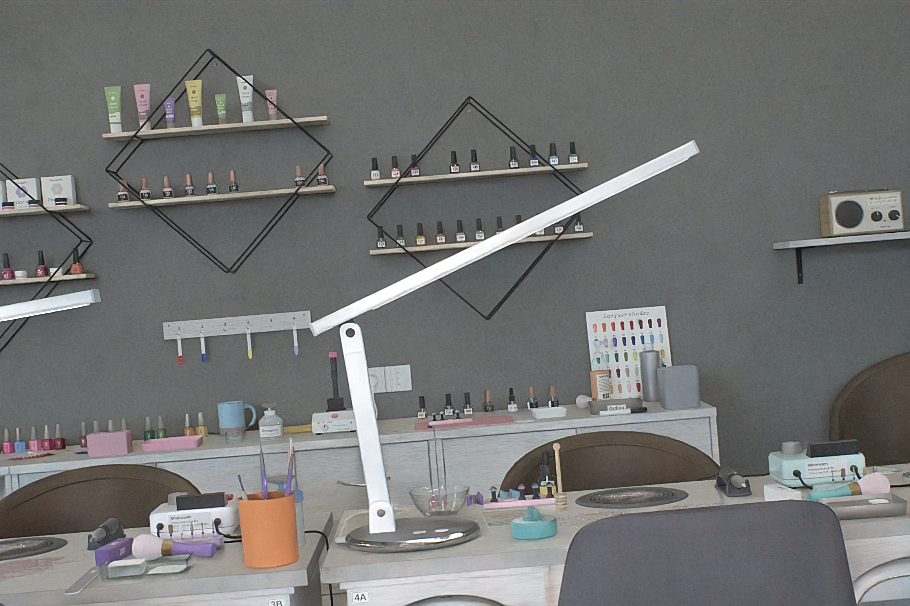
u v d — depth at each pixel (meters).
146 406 4.367
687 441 3.938
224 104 4.245
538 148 4.368
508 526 2.114
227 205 4.361
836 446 2.236
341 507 3.930
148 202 4.232
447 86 4.362
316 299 4.368
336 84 4.358
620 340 4.354
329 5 4.354
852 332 4.388
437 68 4.361
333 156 4.362
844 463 2.228
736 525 1.703
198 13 4.350
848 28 4.373
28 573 2.051
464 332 4.375
